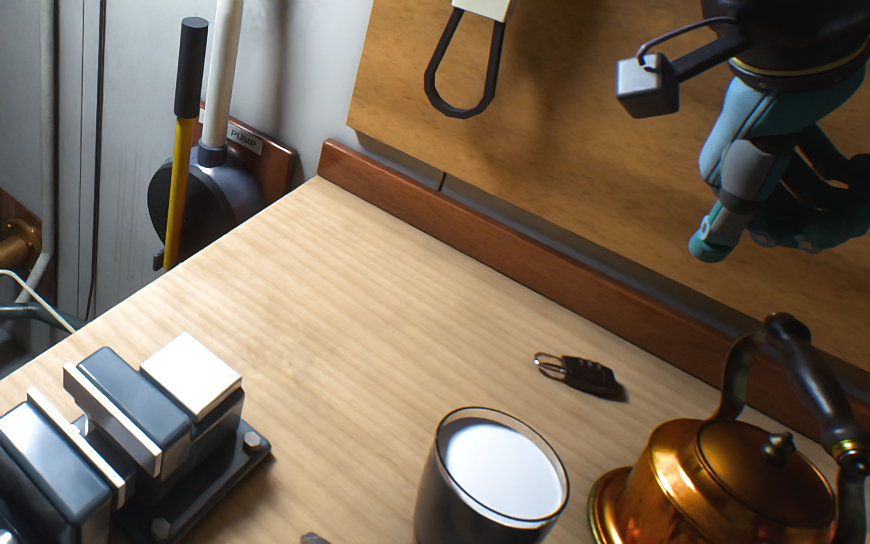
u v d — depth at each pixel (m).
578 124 0.681
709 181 0.473
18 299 1.501
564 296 0.738
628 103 0.374
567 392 0.650
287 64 0.929
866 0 0.360
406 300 0.740
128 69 1.165
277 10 0.914
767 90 0.405
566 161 0.700
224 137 0.983
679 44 0.604
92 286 1.442
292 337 0.689
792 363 0.452
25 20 1.339
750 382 0.639
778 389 0.625
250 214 0.982
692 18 0.592
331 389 0.639
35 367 0.643
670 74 0.370
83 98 1.281
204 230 0.995
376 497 0.554
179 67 0.885
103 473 0.451
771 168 0.425
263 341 0.683
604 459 0.593
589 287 0.717
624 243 0.684
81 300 1.510
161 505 0.527
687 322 0.663
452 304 0.738
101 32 1.175
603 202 0.687
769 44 0.380
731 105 0.428
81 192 1.381
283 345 0.680
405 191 0.837
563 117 0.689
